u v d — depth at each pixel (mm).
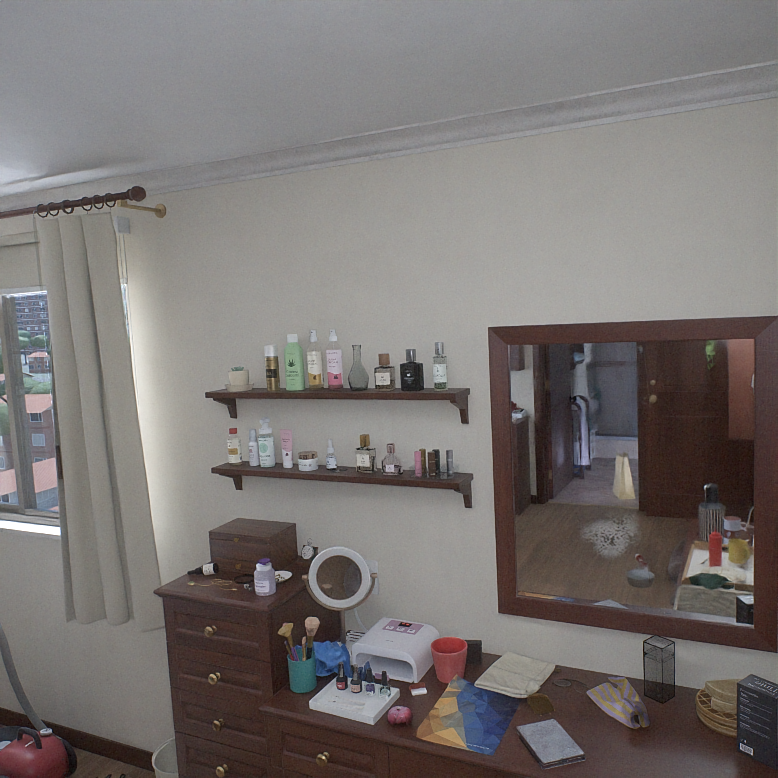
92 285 2441
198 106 1771
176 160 2350
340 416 2334
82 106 1723
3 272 2932
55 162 2289
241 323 2463
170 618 2219
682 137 1801
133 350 2654
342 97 1758
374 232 2203
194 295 2538
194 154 2278
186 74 1537
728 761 1623
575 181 1926
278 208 2343
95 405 2504
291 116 1902
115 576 2594
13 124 1843
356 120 1975
